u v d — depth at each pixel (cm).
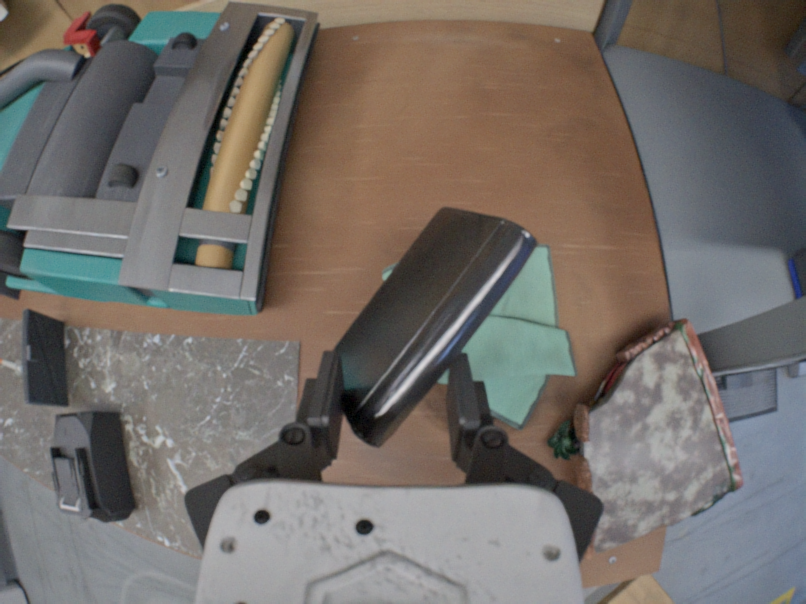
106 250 22.7
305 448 12.0
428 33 39.7
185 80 27.6
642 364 24.2
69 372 32.3
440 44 39.0
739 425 98.9
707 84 38.0
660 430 22.9
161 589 99.5
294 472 11.2
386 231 33.0
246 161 29.3
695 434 22.1
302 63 32.3
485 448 12.1
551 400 28.2
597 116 34.7
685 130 36.0
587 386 28.2
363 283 32.0
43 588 95.2
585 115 34.9
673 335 24.0
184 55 28.9
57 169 22.5
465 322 14.6
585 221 31.8
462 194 33.4
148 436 29.8
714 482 20.8
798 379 98.3
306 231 33.7
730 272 31.1
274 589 6.7
